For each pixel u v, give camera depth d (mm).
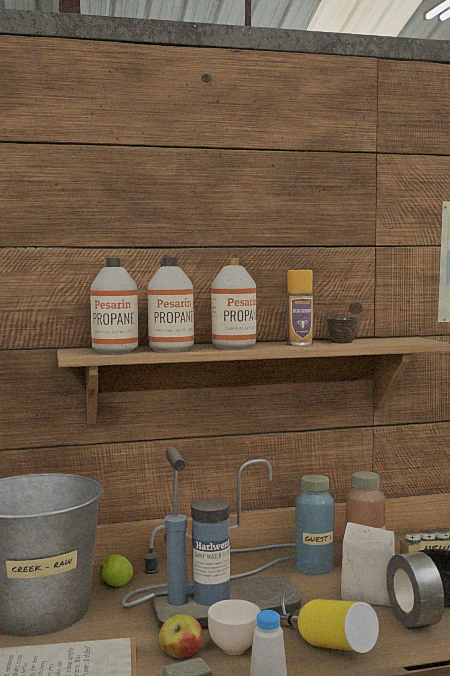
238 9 6367
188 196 1643
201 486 1718
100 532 1647
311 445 1774
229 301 1536
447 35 6988
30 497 1528
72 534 1333
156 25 1587
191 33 1606
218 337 1556
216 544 1383
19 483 1520
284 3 6347
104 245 1609
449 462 1870
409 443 1837
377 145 1739
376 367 1770
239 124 1654
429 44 1741
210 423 1708
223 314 1543
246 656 1261
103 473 1660
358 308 1768
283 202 1697
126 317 1488
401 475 1841
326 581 1559
